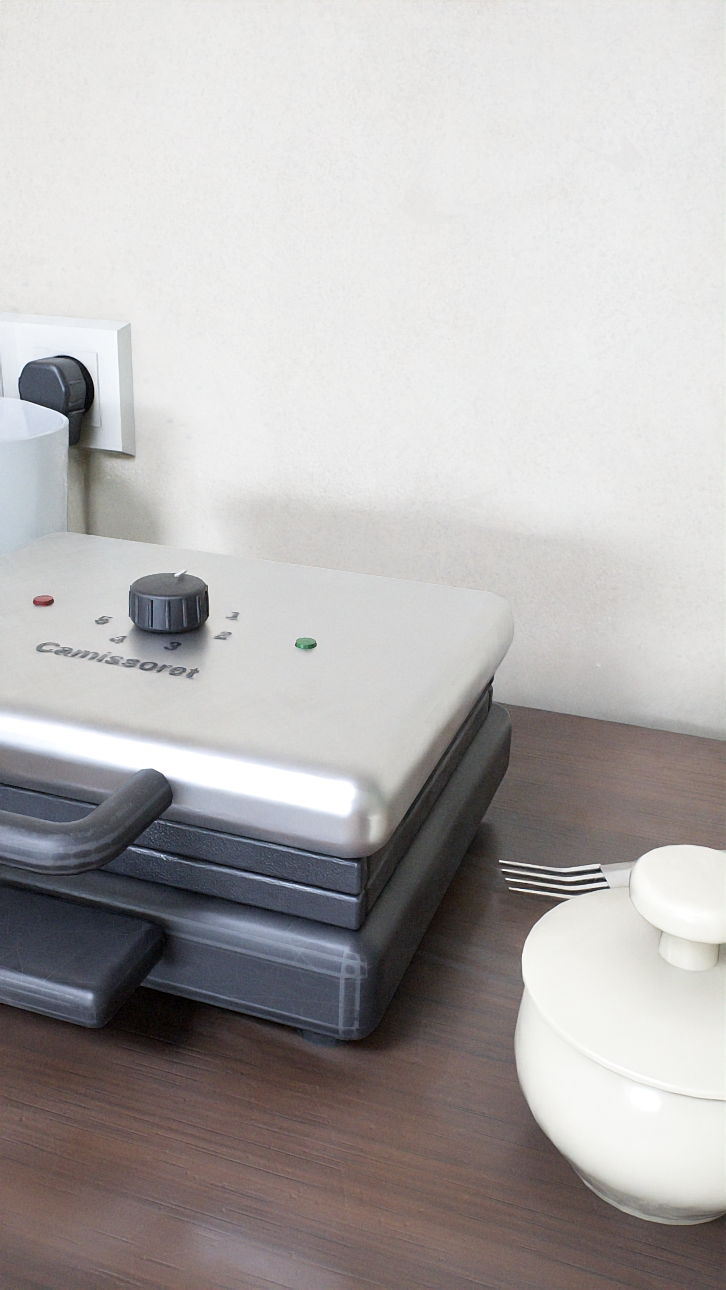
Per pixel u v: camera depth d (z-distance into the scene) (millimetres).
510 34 593
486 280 639
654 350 622
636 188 598
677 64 573
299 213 660
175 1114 388
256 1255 339
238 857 396
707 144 581
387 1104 396
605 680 696
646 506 652
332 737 388
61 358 722
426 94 616
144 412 737
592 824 572
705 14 562
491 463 673
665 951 349
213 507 744
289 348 690
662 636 675
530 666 709
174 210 684
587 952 356
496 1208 357
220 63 646
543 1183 367
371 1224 350
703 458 633
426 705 420
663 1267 340
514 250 629
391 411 683
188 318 705
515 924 494
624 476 651
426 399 673
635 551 663
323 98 634
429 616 498
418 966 465
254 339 695
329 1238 345
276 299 682
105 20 659
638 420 638
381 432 689
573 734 664
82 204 702
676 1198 328
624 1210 357
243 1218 351
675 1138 320
